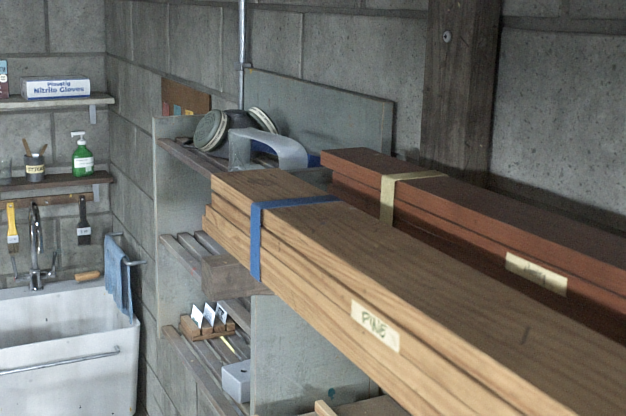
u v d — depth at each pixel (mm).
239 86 1580
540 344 477
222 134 1290
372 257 630
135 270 2675
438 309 528
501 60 888
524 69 856
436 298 547
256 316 1068
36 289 2823
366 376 1173
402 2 1060
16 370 2355
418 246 659
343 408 1058
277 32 1445
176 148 1384
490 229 681
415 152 1063
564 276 602
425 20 1019
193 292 1579
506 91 885
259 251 772
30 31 2698
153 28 2211
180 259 1398
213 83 1787
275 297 1074
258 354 1083
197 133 1324
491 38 876
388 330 554
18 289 2840
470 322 508
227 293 834
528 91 853
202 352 1454
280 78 1383
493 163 916
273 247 743
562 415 406
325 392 1147
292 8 1387
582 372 442
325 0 1261
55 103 2584
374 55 1139
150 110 2322
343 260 622
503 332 493
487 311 526
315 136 1276
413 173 838
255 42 1545
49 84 2599
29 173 2708
